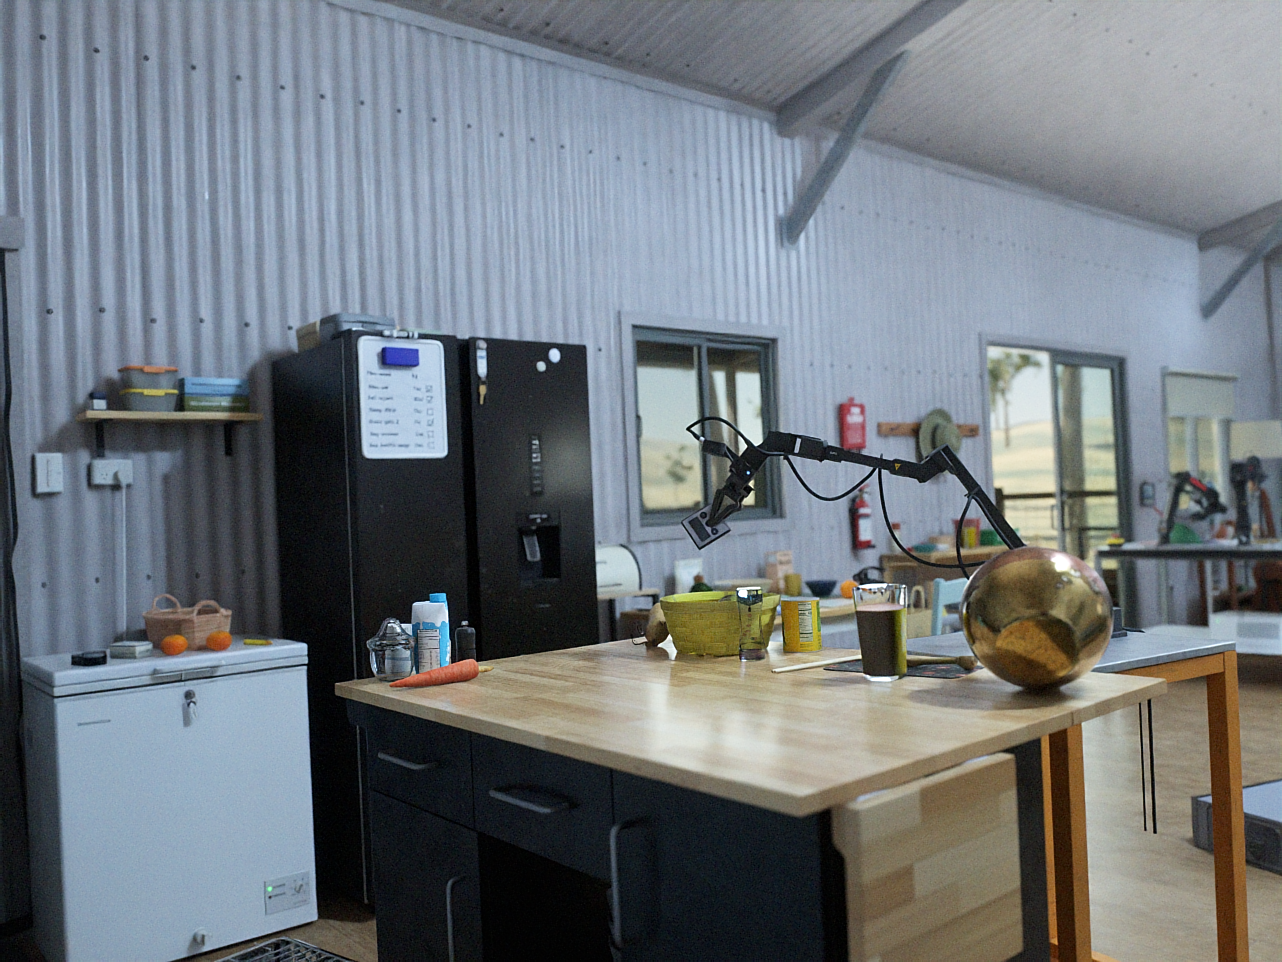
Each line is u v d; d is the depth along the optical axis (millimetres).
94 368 3347
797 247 5434
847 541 5605
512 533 3508
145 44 3468
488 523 3452
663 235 4888
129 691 2865
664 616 2151
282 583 3636
